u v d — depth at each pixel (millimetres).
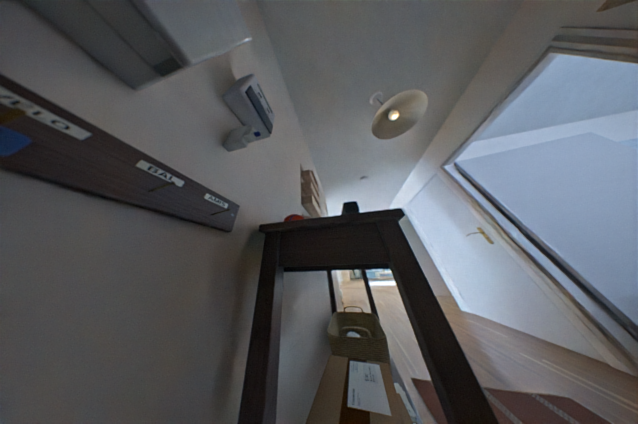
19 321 78
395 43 875
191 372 148
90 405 92
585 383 626
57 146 94
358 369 316
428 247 2071
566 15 638
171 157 172
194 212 174
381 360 470
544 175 1106
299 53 902
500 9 770
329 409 230
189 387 143
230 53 362
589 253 828
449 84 1086
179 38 123
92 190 104
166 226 153
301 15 767
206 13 167
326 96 1134
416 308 176
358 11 761
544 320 942
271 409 172
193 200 176
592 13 581
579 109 1302
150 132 157
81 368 92
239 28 251
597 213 900
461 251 1502
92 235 107
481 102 1034
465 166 1370
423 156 1774
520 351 862
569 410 513
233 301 216
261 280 248
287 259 267
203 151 219
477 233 1236
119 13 104
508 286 1118
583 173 1028
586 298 780
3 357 73
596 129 1323
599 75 1064
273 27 802
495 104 939
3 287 76
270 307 220
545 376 671
